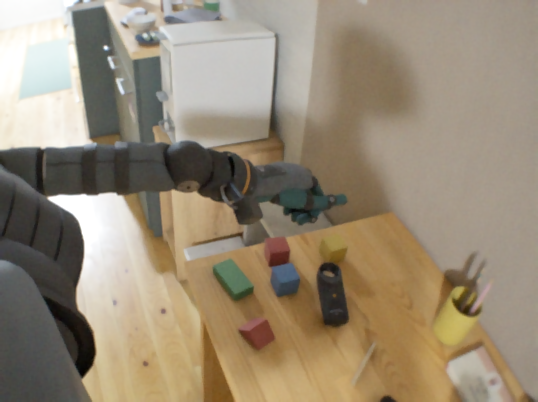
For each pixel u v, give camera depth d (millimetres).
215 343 716
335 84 1060
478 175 659
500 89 553
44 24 4769
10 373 120
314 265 833
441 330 675
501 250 632
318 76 1131
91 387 1406
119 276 1778
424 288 779
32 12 4819
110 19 1871
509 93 536
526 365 581
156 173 496
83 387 158
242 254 859
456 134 691
